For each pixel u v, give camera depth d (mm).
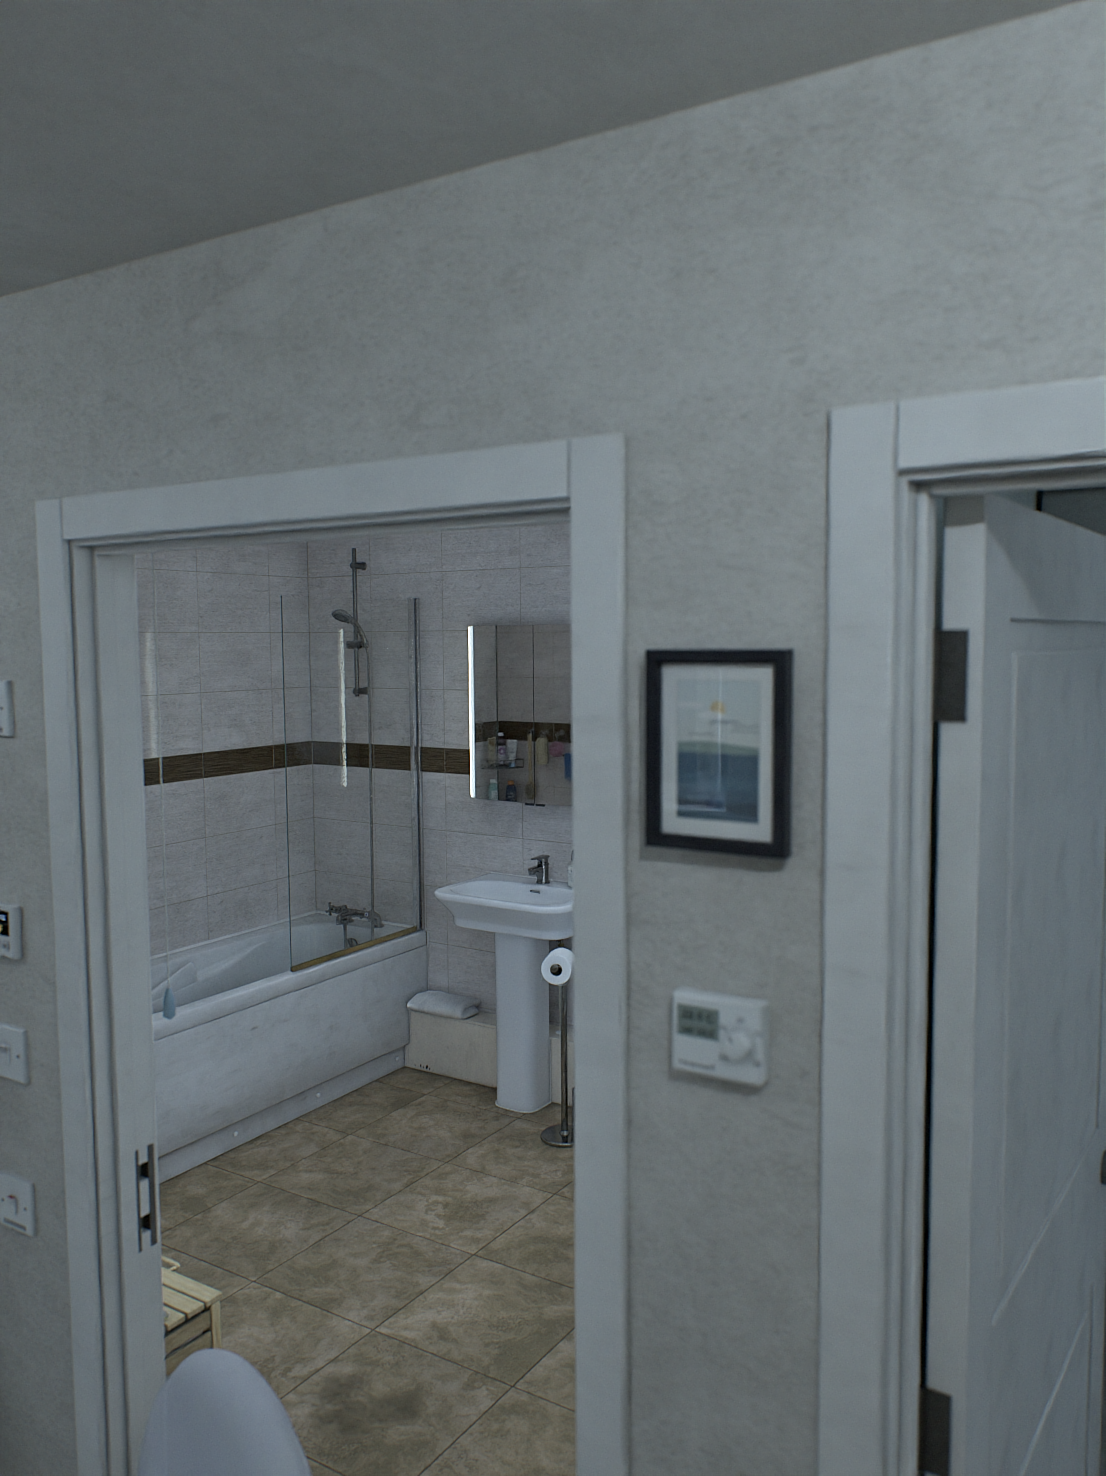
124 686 1781
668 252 1164
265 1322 3202
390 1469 2631
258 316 1469
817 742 1119
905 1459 1156
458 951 5077
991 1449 1295
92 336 1642
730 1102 1197
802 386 1101
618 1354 1277
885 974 1087
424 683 5067
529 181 1244
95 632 1732
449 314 1312
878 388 1064
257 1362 3025
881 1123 1099
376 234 1359
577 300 1223
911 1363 1146
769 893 1157
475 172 1279
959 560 1136
